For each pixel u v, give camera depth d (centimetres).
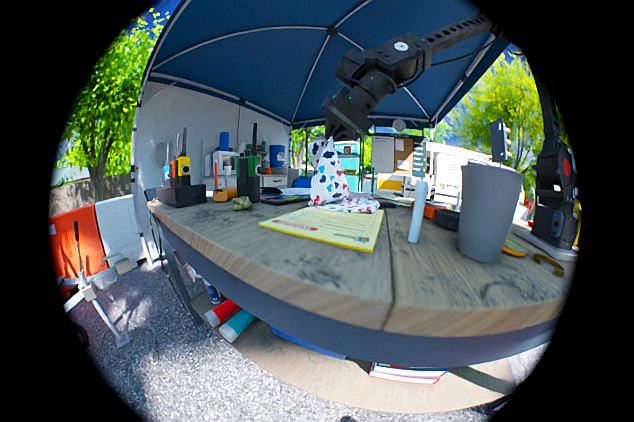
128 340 24.1
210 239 14.3
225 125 168.6
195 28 36.9
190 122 120.8
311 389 29.6
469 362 7.4
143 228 92.6
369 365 37.4
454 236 16.4
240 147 159.2
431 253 12.3
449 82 88.7
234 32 69.1
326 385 31.1
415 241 15.1
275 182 203.6
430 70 92.0
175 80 79.4
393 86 18.5
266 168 197.3
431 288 7.6
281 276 10.1
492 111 389.7
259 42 95.1
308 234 16.5
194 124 126.4
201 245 15.4
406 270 10.0
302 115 283.6
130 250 82.5
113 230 65.9
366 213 27.4
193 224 18.6
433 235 17.1
